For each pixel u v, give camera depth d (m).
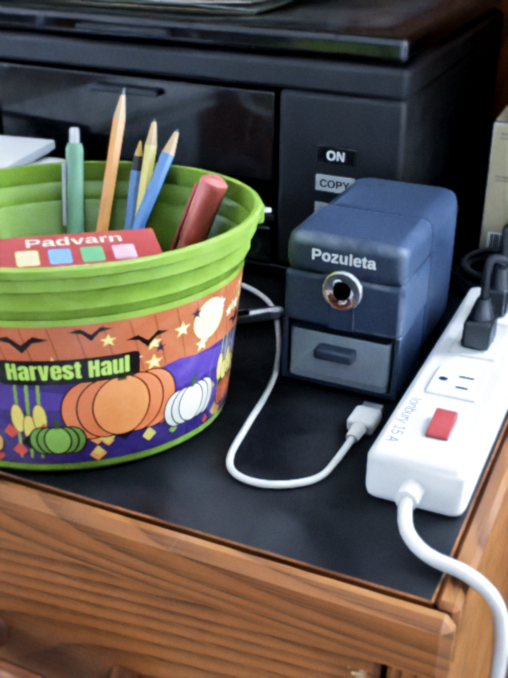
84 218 0.601
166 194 0.592
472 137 0.875
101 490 0.499
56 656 0.556
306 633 0.447
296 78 0.674
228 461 0.517
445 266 0.637
